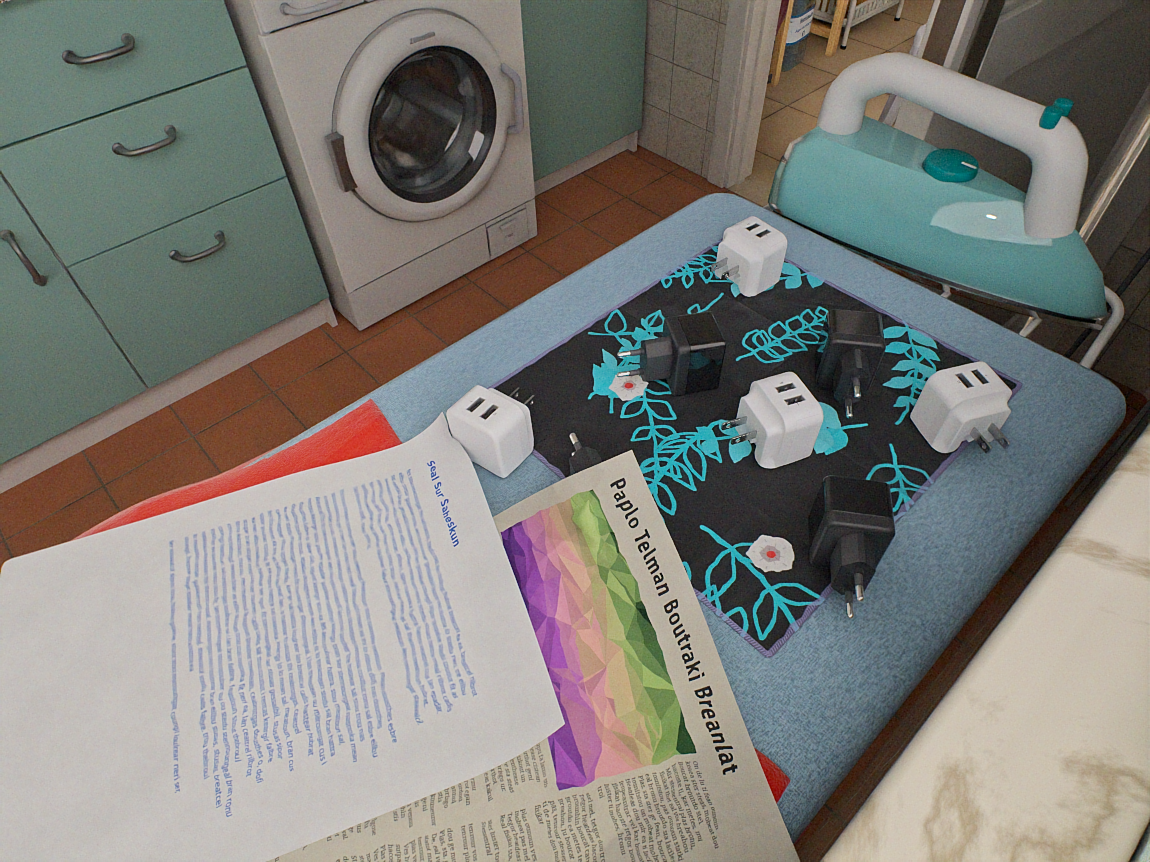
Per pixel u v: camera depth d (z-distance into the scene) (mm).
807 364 523
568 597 396
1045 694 236
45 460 1588
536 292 1966
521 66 1741
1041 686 238
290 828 333
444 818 335
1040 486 450
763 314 559
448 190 1759
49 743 360
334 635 394
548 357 533
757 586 409
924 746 226
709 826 328
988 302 588
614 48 2097
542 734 346
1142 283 1556
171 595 412
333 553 427
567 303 574
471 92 1736
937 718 232
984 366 456
